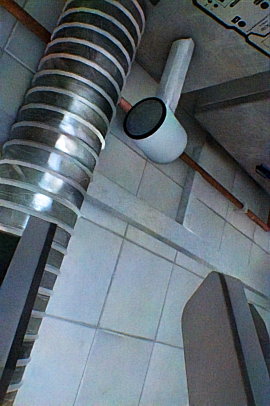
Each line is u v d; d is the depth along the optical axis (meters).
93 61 0.395
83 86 0.385
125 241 0.625
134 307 0.639
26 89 0.493
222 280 0.089
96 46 0.397
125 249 0.625
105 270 0.591
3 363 0.055
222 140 0.724
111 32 0.411
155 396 0.677
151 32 0.506
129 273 0.631
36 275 0.070
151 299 0.671
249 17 0.401
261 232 1.002
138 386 0.644
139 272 0.649
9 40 0.476
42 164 0.354
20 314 0.062
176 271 0.726
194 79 0.574
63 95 0.377
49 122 0.367
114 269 0.608
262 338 0.085
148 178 0.669
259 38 0.424
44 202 0.348
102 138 0.405
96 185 0.533
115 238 0.608
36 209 0.343
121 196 0.569
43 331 0.508
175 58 0.482
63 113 0.371
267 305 1.025
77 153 0.374
